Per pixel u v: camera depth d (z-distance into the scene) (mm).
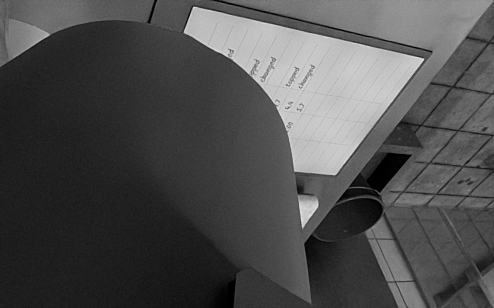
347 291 1971
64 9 387
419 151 1950
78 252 63
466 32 502
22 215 65
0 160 72
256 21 429
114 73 96
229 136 97
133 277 64
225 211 82
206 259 73
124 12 400
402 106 562
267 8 428
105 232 66
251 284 66
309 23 446
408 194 2425
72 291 59
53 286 58
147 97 92
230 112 103
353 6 447
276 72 476
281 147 117
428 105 1972
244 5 421
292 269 91
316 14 444
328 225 2031
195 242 73
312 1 433
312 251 2041
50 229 64
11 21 380
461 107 2028
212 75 109
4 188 68
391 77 517
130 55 103
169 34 115
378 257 2167
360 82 512
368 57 490
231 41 439
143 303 62
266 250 85
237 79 116
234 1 416
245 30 434
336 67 490
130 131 83
